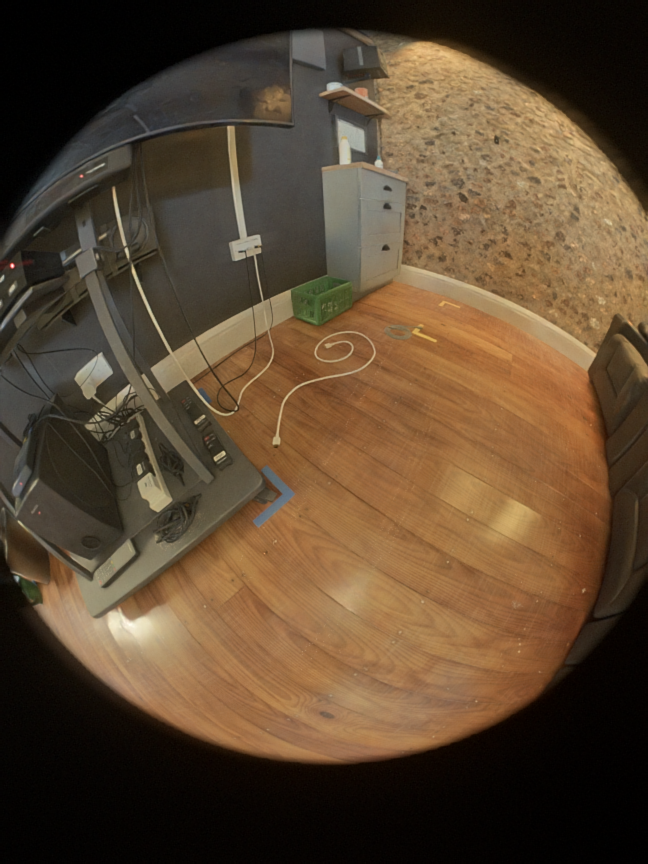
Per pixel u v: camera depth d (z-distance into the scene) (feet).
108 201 0.840
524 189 1.871
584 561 0.745
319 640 0.945
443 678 0.526
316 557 1.428
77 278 0.683
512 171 1.745
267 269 3.175
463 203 3.058
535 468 1.701
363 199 2.796
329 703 0.478
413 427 2.228
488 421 2.203
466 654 0.650
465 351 3.143
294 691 0.569
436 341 3.328
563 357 3.129
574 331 2.804
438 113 1.556
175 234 1.799
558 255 2.247
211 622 0.957
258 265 3.010
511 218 2.560
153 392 2.487
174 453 1.550
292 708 0.414
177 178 1.325
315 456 2.057
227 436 1.840
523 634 0.561
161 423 1.205
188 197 1.612
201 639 0.813
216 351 3.111
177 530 1.230
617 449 1.174
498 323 3.913
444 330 3.580
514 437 2.011
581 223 1.322
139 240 1.147
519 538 1.263
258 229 2.647
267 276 3.248
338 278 3.917
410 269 4.931
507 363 2.938
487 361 2.968
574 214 1.330
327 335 3.491
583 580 0.589
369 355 3.088
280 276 3.445
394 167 3.317
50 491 0.480
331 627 1.024
